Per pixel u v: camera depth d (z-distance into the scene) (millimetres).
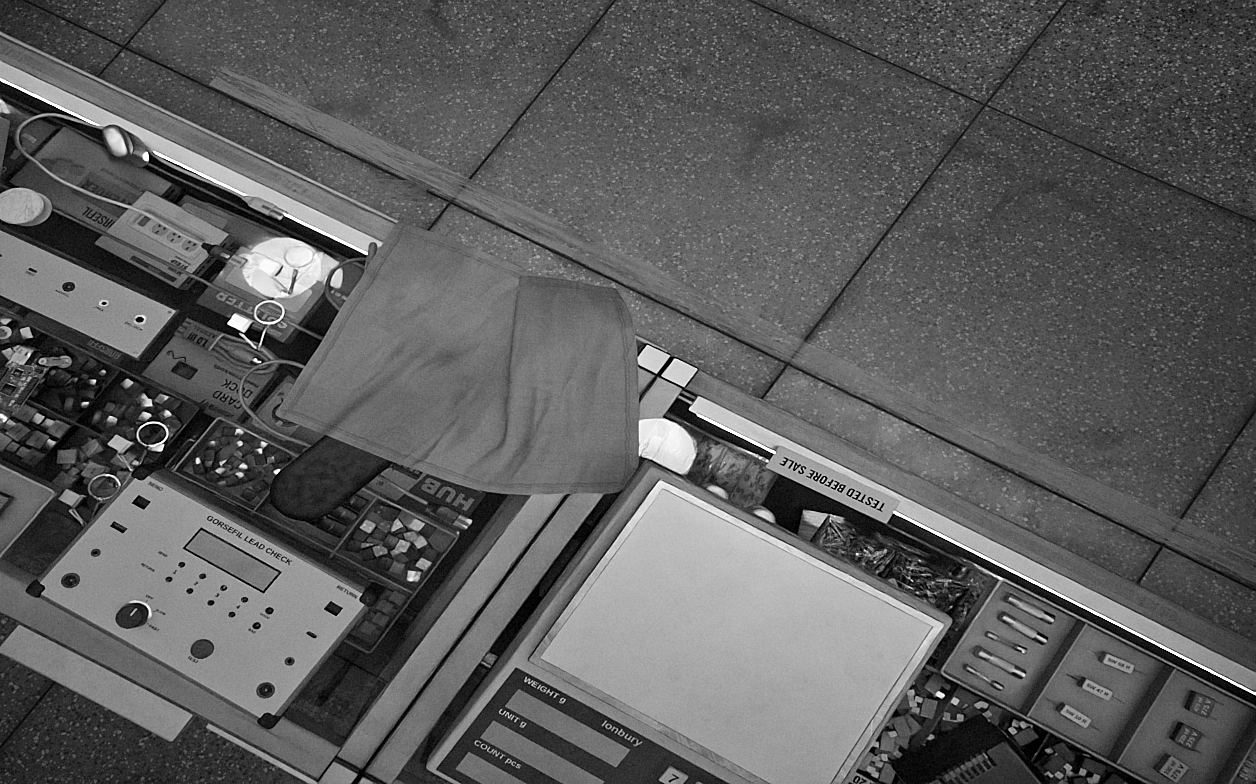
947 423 2120
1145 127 2206
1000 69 2226
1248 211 2180
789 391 2129
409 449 1165
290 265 1213
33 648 1168
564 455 1183
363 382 1191
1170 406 2124
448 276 1212
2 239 1183
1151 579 2077
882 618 1063
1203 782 1135
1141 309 2152
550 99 2221
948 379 2132
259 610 1118
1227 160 2195
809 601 1066
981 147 2202
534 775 1088
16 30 2247
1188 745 1132
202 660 1112
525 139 2208
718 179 2194
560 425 1185
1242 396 2126
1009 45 2233
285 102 2221
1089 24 2239
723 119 2213
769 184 2192
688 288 2161
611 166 2199
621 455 1183
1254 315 2149
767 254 2170
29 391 1192
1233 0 2245
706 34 2240
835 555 1141
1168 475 2105
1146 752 1139
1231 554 2084
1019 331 2146
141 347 1165
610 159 2201
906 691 1070
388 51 2238
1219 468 2106
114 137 1177
